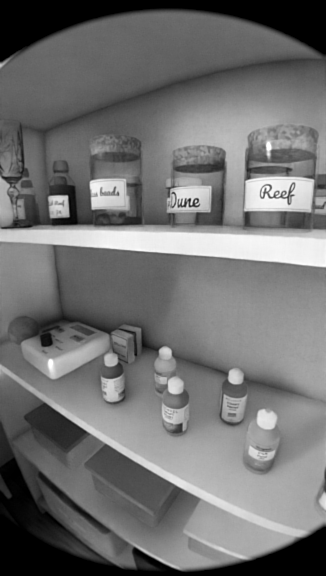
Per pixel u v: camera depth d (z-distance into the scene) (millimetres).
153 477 532
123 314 672
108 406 443
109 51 330
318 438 360
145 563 503
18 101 466
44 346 547
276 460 329
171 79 425
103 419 412
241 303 485
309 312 421
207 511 453
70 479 610
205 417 418
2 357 592
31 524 778
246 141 407
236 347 514
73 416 420
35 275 731
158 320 610
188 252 222
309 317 423
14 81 379
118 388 439
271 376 487
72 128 610
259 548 364
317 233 233
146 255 581
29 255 705
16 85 396
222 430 389
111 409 436
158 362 455
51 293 788
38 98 466
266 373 491
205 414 424
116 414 424
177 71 397
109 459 576
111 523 503
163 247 235
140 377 529
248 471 315
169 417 366
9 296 671
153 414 425
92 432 399
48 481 789
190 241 218
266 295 455
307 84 333
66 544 721
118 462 569
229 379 389
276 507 261
